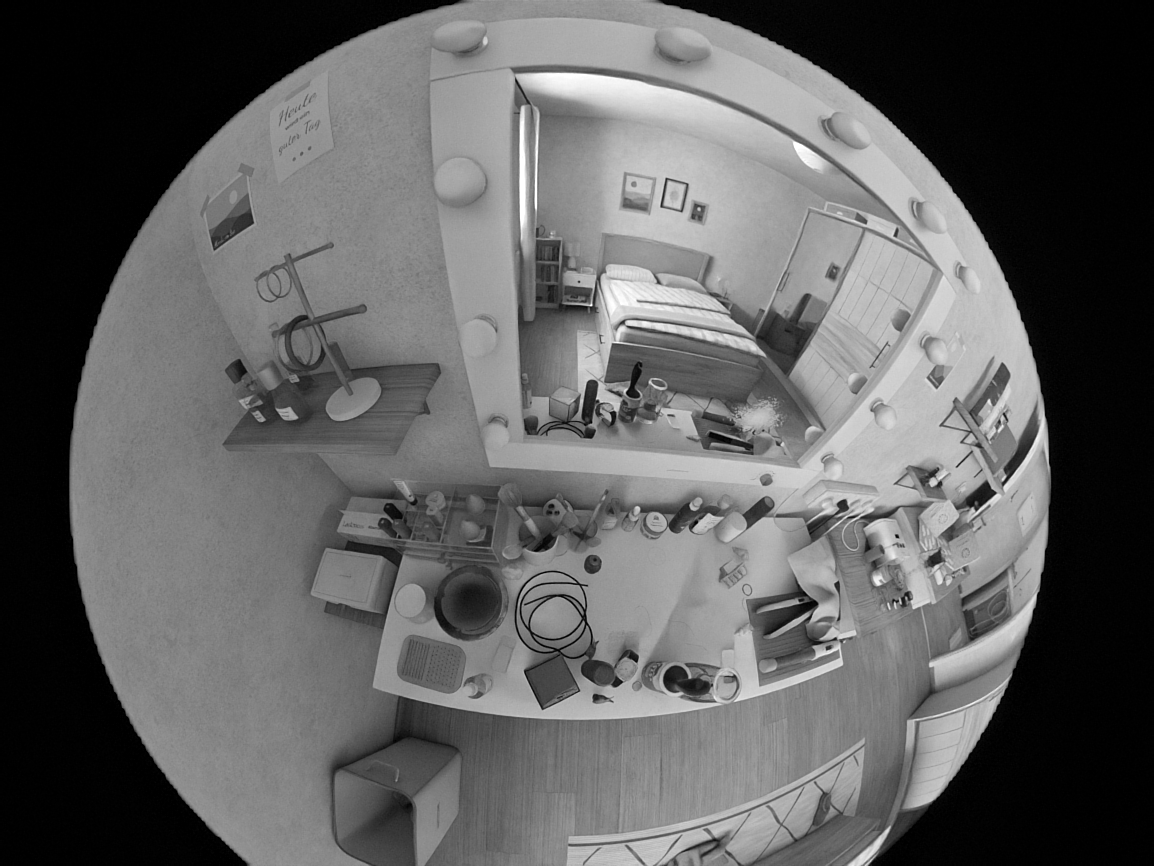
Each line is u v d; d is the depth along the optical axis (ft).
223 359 0.851
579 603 1.829
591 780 2.580
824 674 3.186
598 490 2.165
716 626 1.746
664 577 1.974
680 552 2.098
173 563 0.573
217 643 0.769
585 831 2.069
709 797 2.256
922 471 1.502
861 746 2.018
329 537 2.057
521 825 2.105
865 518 2.508
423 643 1.591
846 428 1.189
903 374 0.775
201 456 0.809
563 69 0.222
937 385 0.800
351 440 0.913
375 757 1.817
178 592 0.572
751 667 1.546
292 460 1.600
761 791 2.135
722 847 1.492
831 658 1.483
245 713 0.771
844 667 3.176
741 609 1.815
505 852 1.779
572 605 1.835
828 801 1.471
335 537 2.141
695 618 1.787
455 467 1.985
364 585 1.692
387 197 0.585
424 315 1.027
